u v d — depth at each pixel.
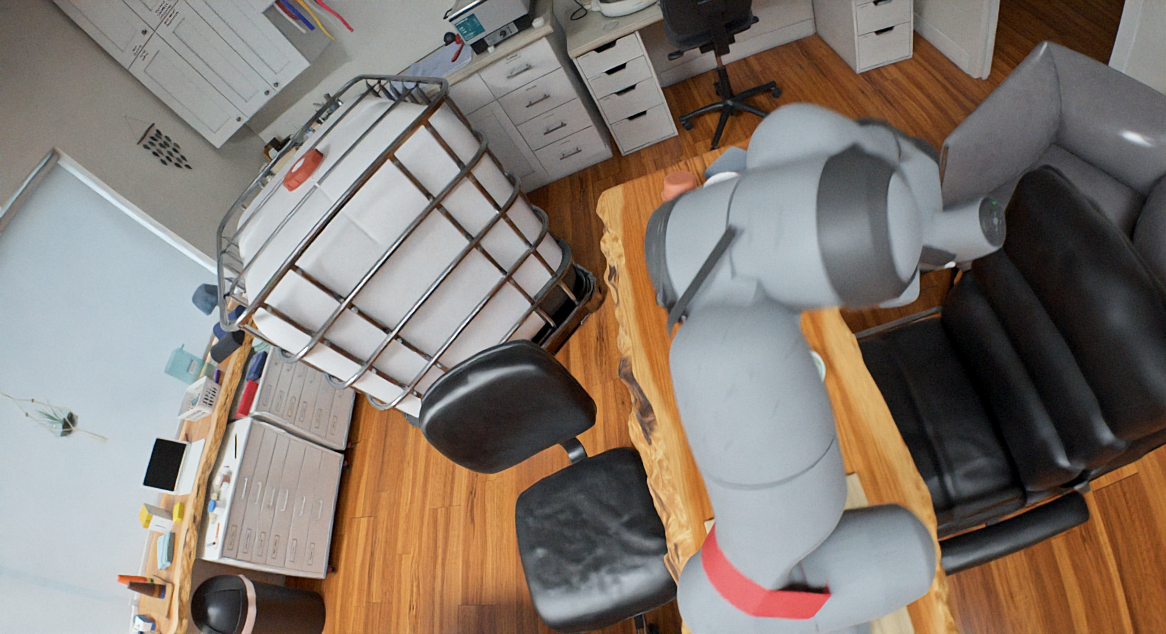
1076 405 0.559
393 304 1.475
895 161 0.388
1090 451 0.530
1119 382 0.458
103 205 1.775
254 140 2.757
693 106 2.583
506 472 1.913
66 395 1.460
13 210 1.286
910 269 0.249
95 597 1.335
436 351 1.680
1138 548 0.788
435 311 1.598
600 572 1.105
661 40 2.546
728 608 0.360
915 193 0.515
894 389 0.954
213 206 2.379
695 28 1.698
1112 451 0.493
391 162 1.239
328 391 2.347
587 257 2.330
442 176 1.380
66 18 1.465
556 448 1.867
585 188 2.619
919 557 0.323
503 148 2.476
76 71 1.563
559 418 1.093
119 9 1.554
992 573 1.000
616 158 2.637
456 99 2.187
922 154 0.508
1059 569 0.901
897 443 0.694
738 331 0.271
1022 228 0.627
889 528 0.346
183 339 2.114
